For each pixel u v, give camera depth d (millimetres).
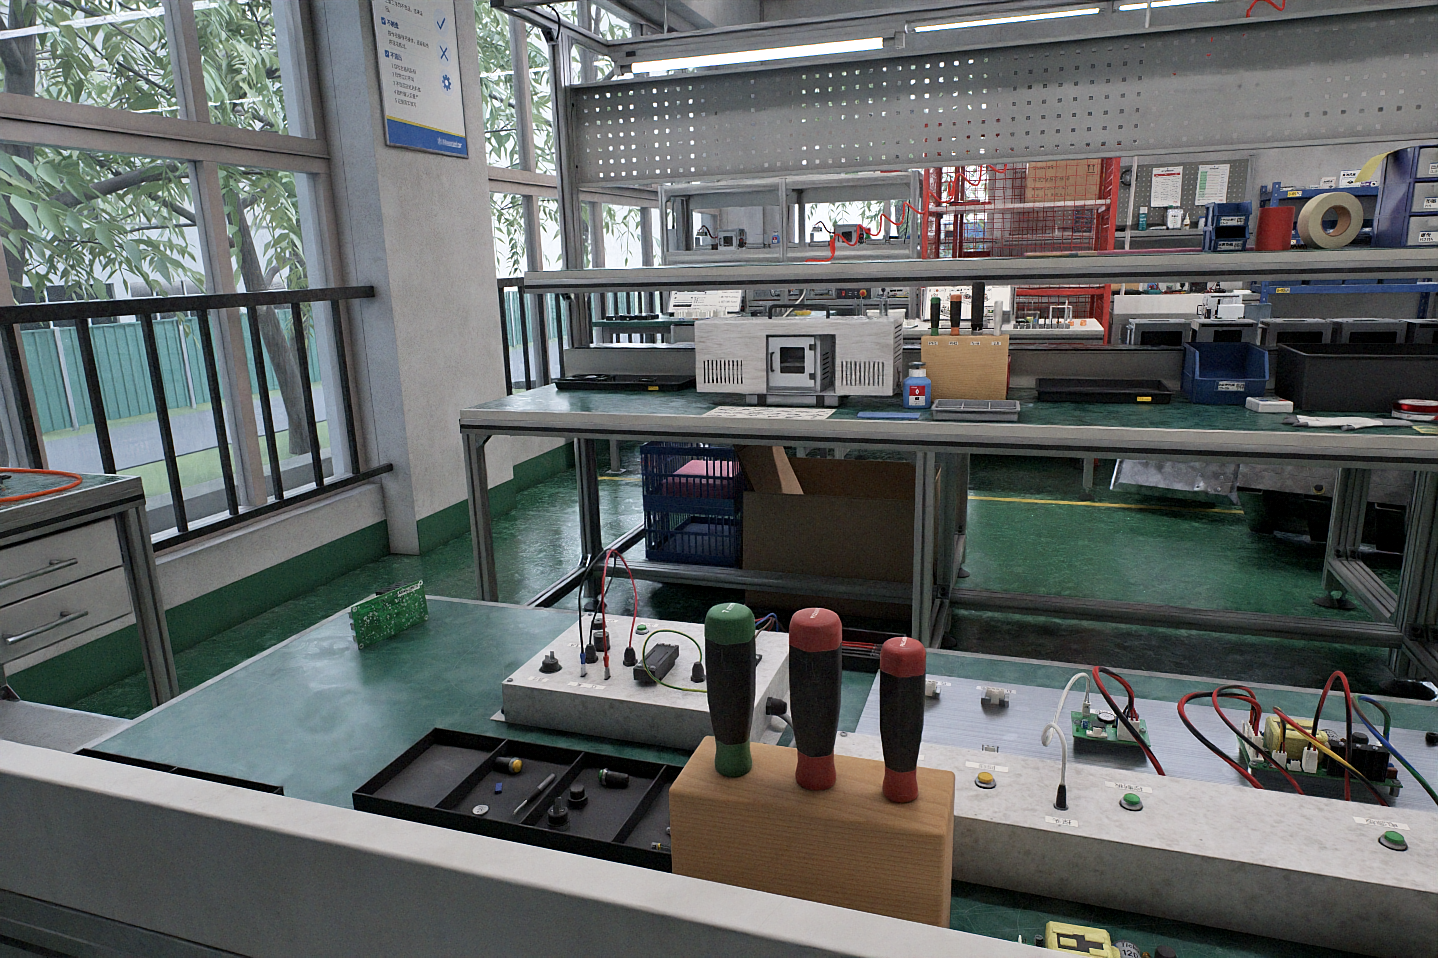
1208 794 630
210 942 582
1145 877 584
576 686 840
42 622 1746
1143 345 2475
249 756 814
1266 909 564
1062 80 2388
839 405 2291
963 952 428
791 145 2647
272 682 959
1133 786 642
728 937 450
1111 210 4718
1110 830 595
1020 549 3668
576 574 3015
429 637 1063
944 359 2252
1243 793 630
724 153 2714
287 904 550
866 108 2558
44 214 3943
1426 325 2306
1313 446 1791
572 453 5365
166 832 570
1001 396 2230
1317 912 554
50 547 1753
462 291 4002
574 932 481
